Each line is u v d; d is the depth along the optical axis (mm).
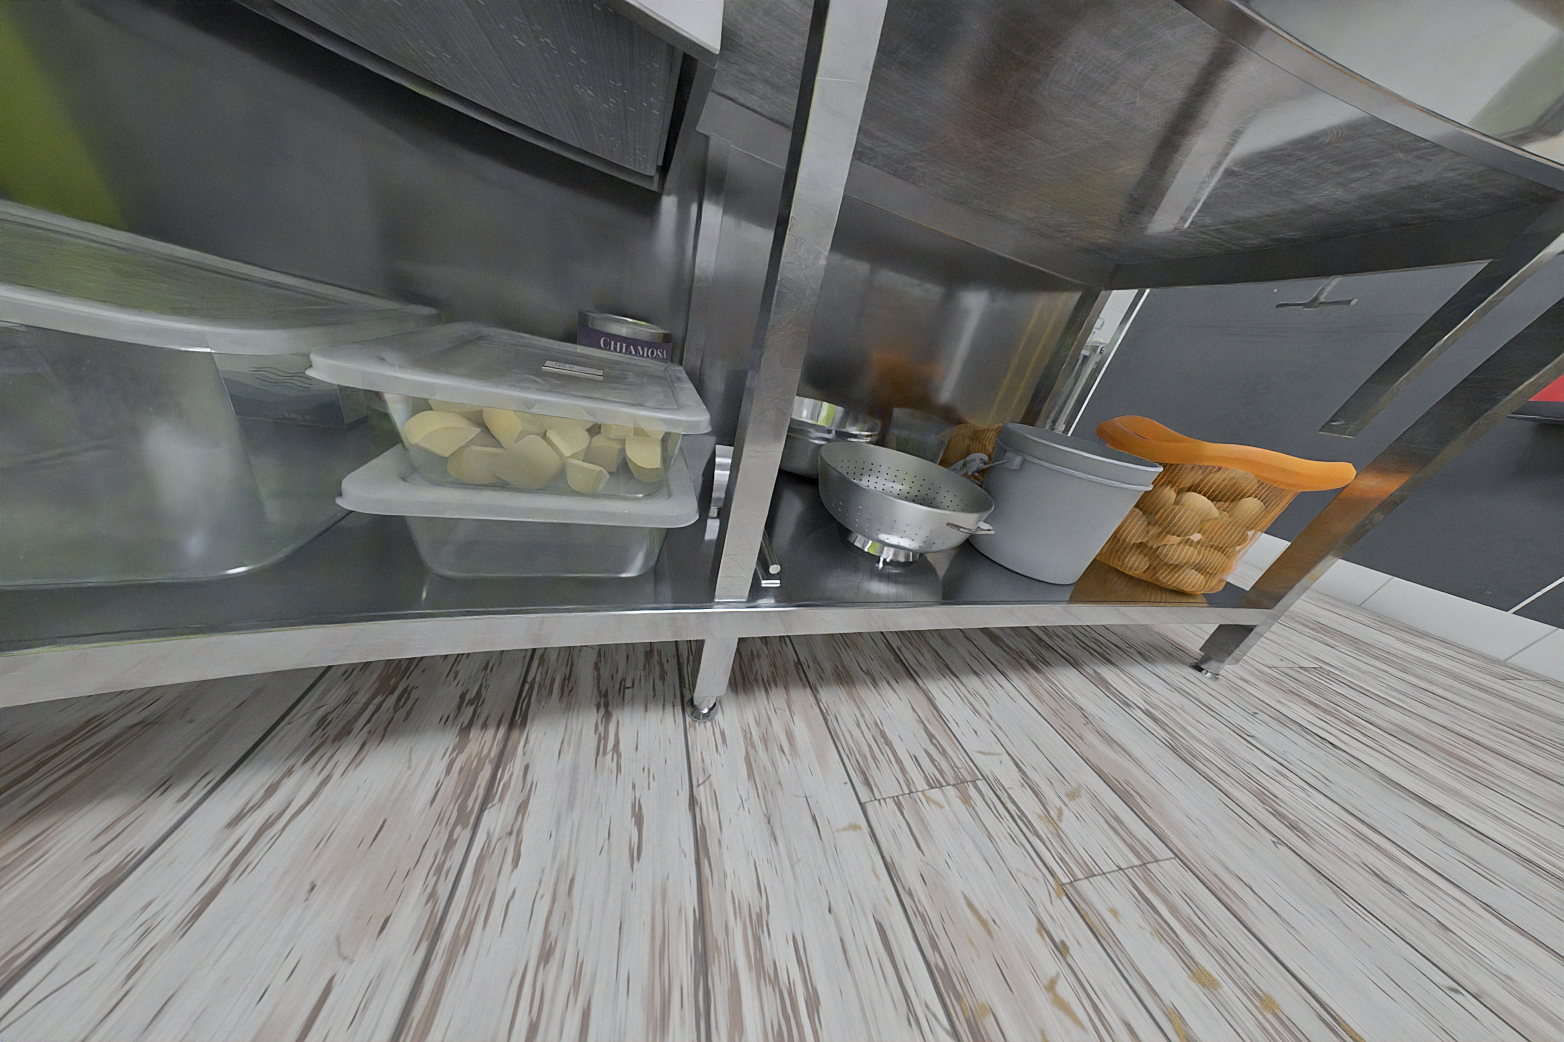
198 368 723
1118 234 970
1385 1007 496
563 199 775
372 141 695
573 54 358
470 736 473
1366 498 781
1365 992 500
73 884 367
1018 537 707
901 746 582
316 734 455
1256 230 860
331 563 402
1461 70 446
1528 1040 521
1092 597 705
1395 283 1618
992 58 535
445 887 372
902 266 1007
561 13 311
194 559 383
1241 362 1879
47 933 350
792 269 345
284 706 475
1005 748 623
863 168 889
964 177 845
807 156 316
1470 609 1461
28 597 339
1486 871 690
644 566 497
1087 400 2408
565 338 862
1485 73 455
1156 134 619
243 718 462
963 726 640
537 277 809
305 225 712
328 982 332
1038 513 680
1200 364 1990
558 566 462
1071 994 411
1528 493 1416
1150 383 2147
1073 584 734
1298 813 673
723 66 690
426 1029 320
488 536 483
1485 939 599
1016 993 399
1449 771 869
